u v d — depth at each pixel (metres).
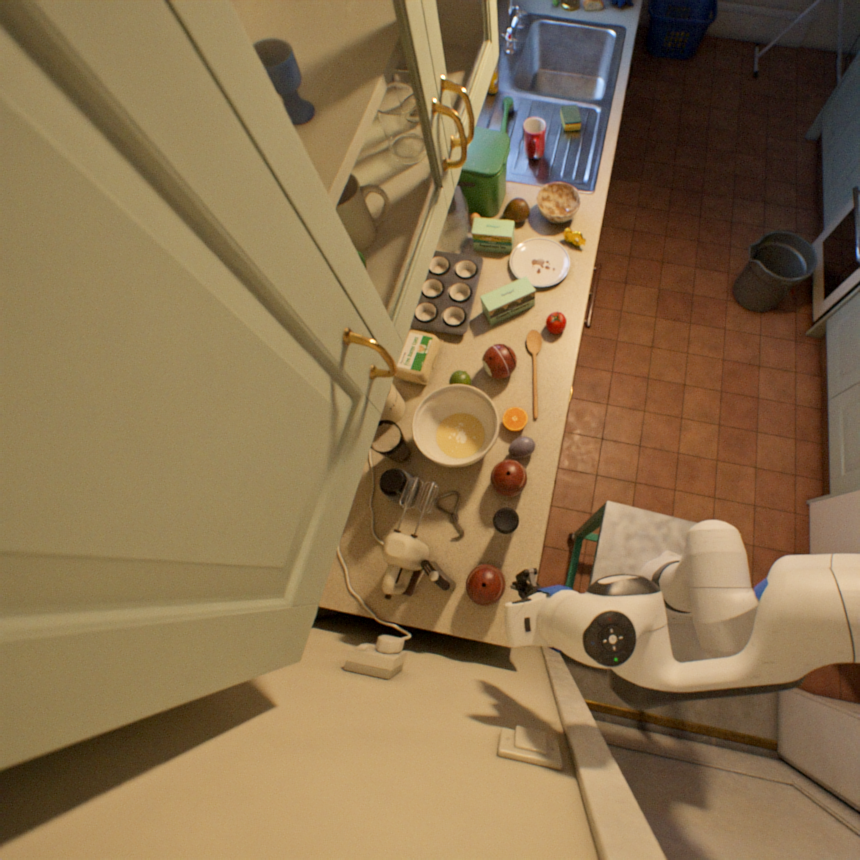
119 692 0.298
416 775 0.448
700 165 2.745
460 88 0.648
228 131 0.299
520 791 0.460
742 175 2.723
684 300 2.427
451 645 1.231
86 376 0.241
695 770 1.465
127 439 0.271
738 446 2.162
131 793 0.331
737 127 2.854
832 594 0.481
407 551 0.929
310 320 0.434
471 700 0.747
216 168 0.296
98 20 0.214
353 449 0.586
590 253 1.401
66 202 0.216
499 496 1.149
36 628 0.240
